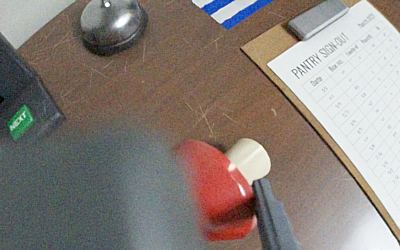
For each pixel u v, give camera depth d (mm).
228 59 305
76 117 287
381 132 267
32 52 321
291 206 250
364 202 247
